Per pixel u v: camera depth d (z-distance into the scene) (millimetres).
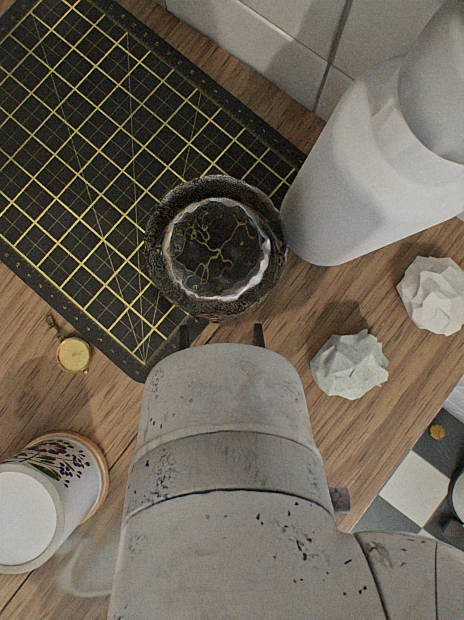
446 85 119
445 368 330
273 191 339
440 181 162
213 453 139
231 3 298
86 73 348
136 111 345
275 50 312
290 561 118
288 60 312
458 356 331
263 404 171
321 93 322
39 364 336
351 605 107
